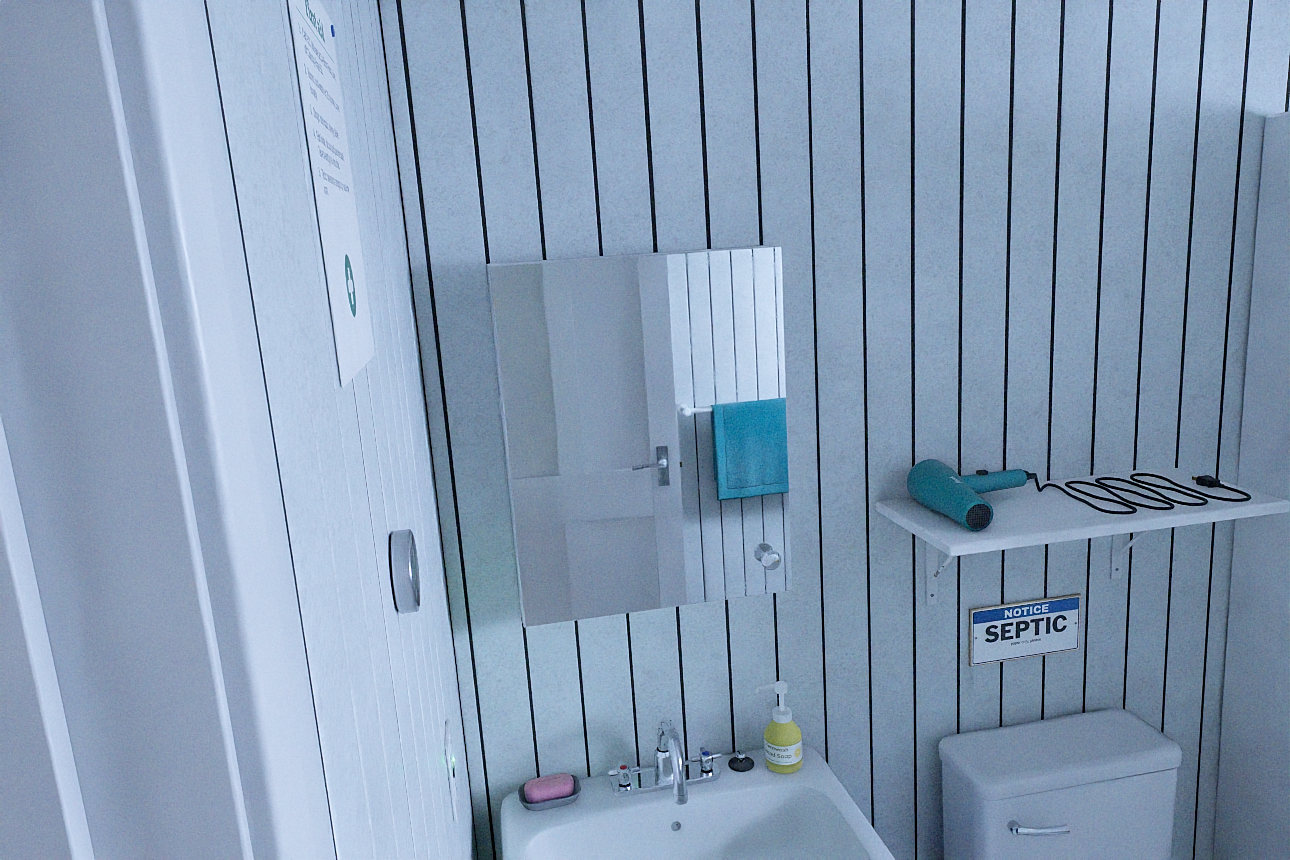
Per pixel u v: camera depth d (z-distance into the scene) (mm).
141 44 257
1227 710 1916
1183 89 1651
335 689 481
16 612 262
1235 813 1925
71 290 260
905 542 1717
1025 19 1570
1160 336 1739
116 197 258
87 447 269
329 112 686
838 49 1517
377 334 877
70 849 278
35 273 257
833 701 1752
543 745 1653
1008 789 1623
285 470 416
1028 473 1651
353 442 645
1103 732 1756
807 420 1632
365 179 922
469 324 1485
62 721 279
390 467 867
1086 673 1855
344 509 572
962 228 1621
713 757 1649
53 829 276
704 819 1602
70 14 247
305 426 473
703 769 1646
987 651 1788
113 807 290
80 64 250
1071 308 1691
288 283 468
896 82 1547
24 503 268
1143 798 1691
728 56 1485
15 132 250
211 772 294
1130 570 1828
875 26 1522
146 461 273
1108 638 1848
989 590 1773
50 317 260
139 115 260
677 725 1698
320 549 479
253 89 434
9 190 252
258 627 301
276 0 524
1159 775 1688
